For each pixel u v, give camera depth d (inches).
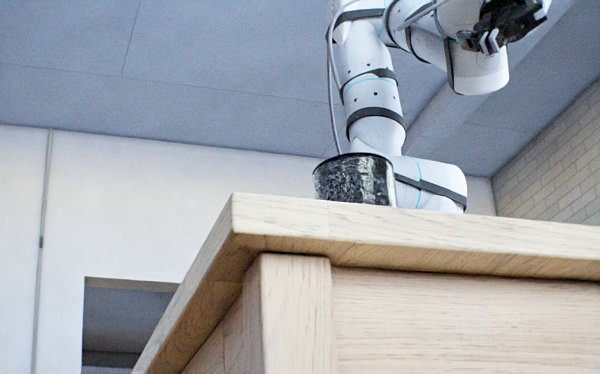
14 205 159.60
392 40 60.99
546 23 138.36
